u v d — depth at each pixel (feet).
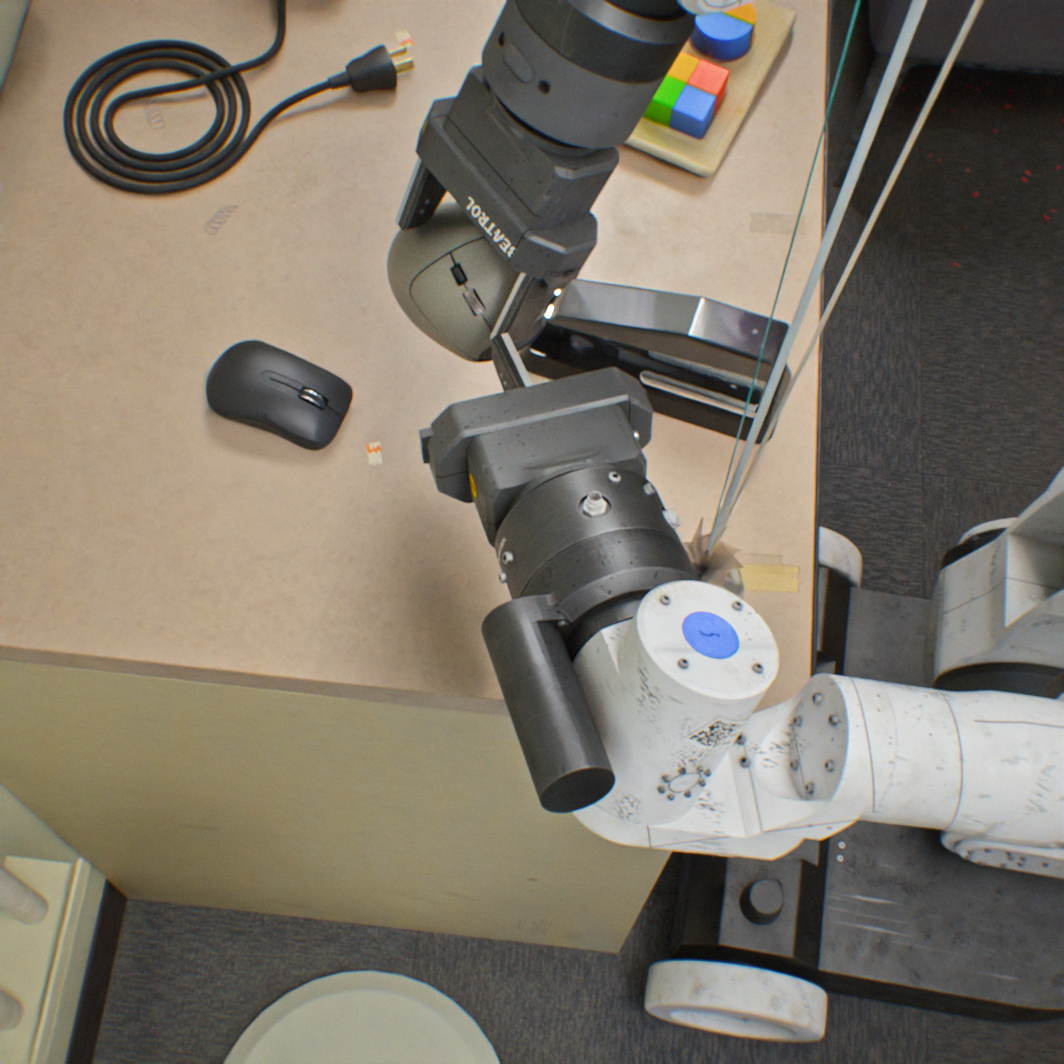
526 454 2.460
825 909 5.361
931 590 6.503
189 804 4.306
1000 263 7.238
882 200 1.589
